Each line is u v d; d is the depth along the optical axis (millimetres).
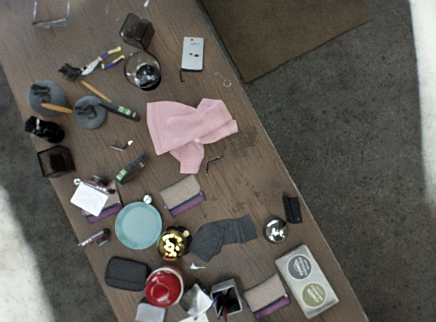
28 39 1250
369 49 2217
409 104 2183
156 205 1191
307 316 1125
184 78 1231
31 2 1264
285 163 2154
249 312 1157
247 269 1169
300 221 1063
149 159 1205
